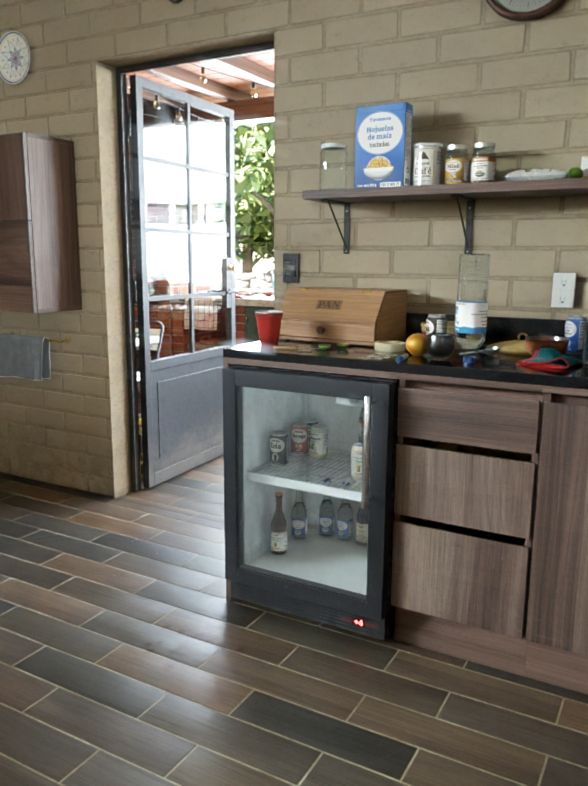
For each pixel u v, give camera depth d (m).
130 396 3.582
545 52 2.281
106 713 1.889
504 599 2.000
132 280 3.505
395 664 2.130
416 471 2.069
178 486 3.775
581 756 1.740
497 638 2.093
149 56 3.105
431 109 2.485
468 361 2.045
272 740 1.789
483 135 2.414
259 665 2.119
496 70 2.359
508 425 1.914
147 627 2.331
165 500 3.555
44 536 3.085
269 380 2.215
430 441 2.338
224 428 2.332
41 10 3.289
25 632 2.294
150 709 1.908
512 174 2.252
